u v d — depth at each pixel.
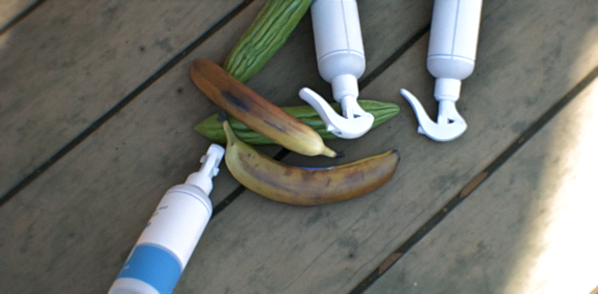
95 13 0.908
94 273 0.827
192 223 0.753
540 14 0.894
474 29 0.844
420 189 0.842
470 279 0.815
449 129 0.843
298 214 0.838
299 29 0.897
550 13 0.894
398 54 0.888
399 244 0.827
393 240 0.827
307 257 0.825
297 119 0.809
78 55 0.894
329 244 0.828
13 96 0.883
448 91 0.842
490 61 0.880
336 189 0.815
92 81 0.885
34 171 0.861
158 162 0.858
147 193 0.849
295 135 0.796
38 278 0.827
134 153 0.862
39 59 0.894
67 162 0.861
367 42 0.891
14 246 0.837
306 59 0.887
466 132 0.858
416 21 0.896
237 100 0.802
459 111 0.865
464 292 0.811
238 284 0.819
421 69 0.879
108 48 0.896
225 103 0.810
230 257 0.827
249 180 0.817
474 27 0.844
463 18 0.838
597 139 0.852
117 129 0.870
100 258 0.831
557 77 0.872
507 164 0.847
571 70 0.874
